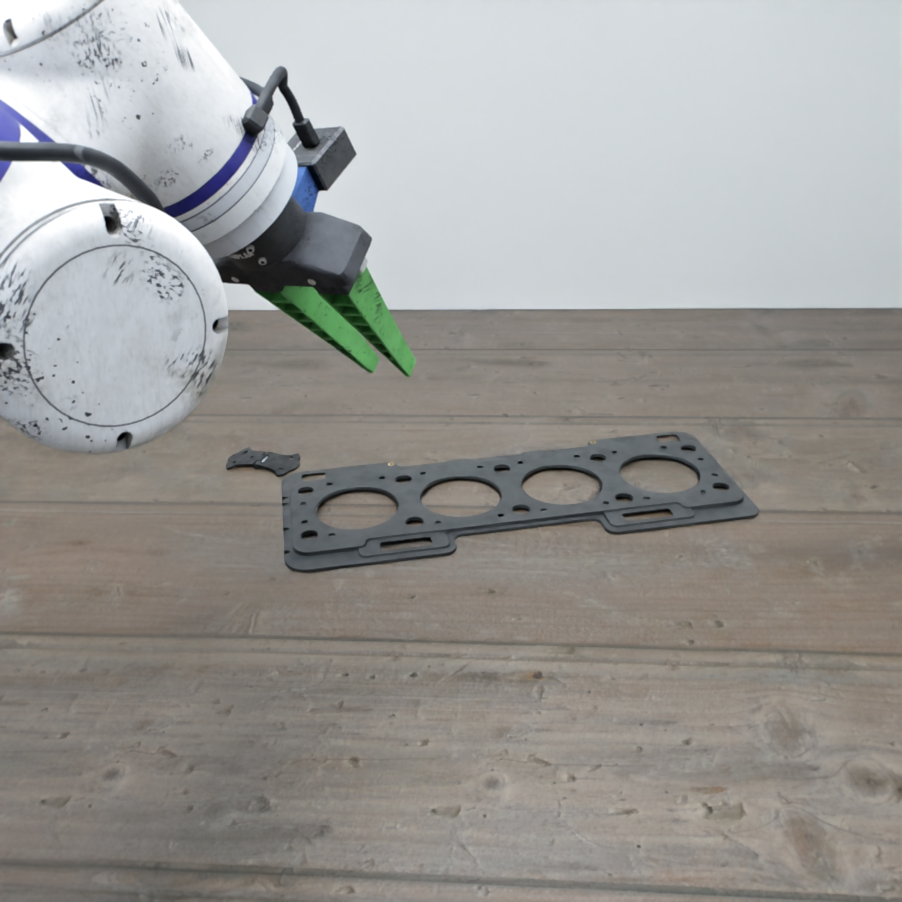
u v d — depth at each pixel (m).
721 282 1.358
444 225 1.350
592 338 1.291
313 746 0.650
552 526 0.883
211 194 0.536
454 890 0.549
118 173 0.366
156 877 0.563
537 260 1.363
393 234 1.362
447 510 0.913
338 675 0.712
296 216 0.608
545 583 0.806
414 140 1.299
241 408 1.129
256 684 0.707
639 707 0.674
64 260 0.340
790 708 0.669
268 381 1.197
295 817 0.598
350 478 0.959
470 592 0.798
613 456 0.983
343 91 1.276
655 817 0.590
